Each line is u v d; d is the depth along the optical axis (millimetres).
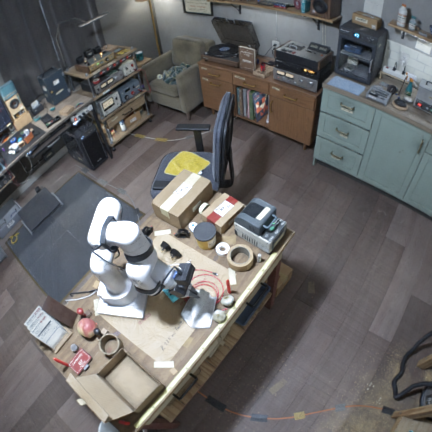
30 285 2264
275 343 1939
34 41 2164
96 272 1024
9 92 2065
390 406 1588
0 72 2029
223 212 1411
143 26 3134
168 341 1147
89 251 2432
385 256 2234
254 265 1317
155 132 3245
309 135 2700
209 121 3284
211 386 1798
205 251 1371
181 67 3079
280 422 1629
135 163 2984
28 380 1792
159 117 3403
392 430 1389
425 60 1880
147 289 989
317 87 2345
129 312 1205
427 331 1848
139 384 1045
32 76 2337
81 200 2761
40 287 2251
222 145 1685
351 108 2086
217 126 1614
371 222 2423
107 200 934
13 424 1563
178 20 3070
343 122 2258
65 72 2518
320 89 2425
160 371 1078
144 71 3036
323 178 2721
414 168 2104
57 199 2730
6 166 2043
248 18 2602
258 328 2008
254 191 2679
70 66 2648
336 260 2253
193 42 2912
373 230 2377
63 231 2567
